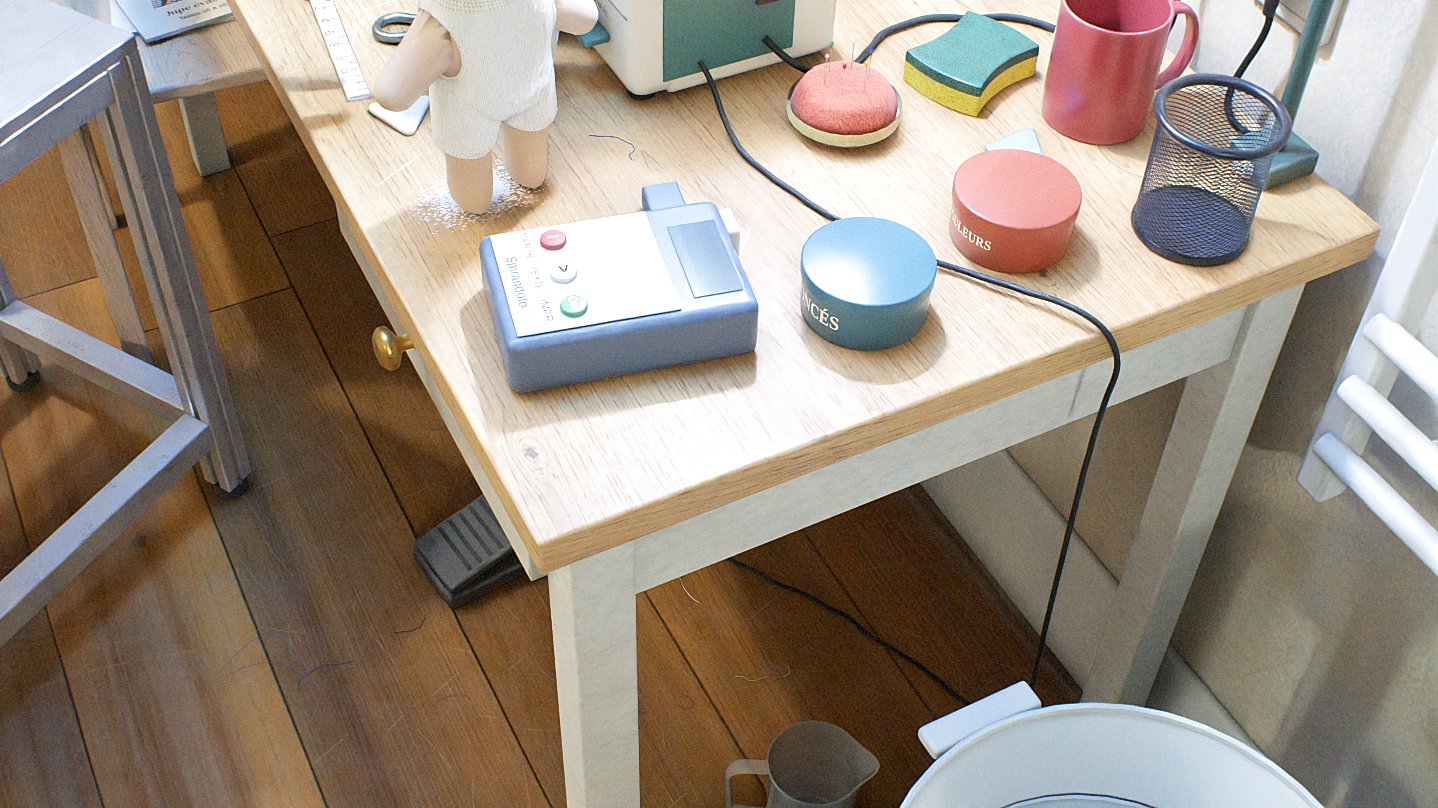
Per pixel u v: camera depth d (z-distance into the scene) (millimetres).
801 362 1034
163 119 2441
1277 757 1508
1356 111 1162
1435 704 1286
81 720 1708
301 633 1795
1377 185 1167
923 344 1049
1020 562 1808
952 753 1096
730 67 1231
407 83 1009
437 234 1111
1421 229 1043
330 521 1908
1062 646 1782
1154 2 1183
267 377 2069
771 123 1210
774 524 1100
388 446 1993
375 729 1712
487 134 1064
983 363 1039
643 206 1131
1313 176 1186
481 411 996
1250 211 1091
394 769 1680
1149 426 1526
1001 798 1158
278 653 1776
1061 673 1788
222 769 1673
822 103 1170
